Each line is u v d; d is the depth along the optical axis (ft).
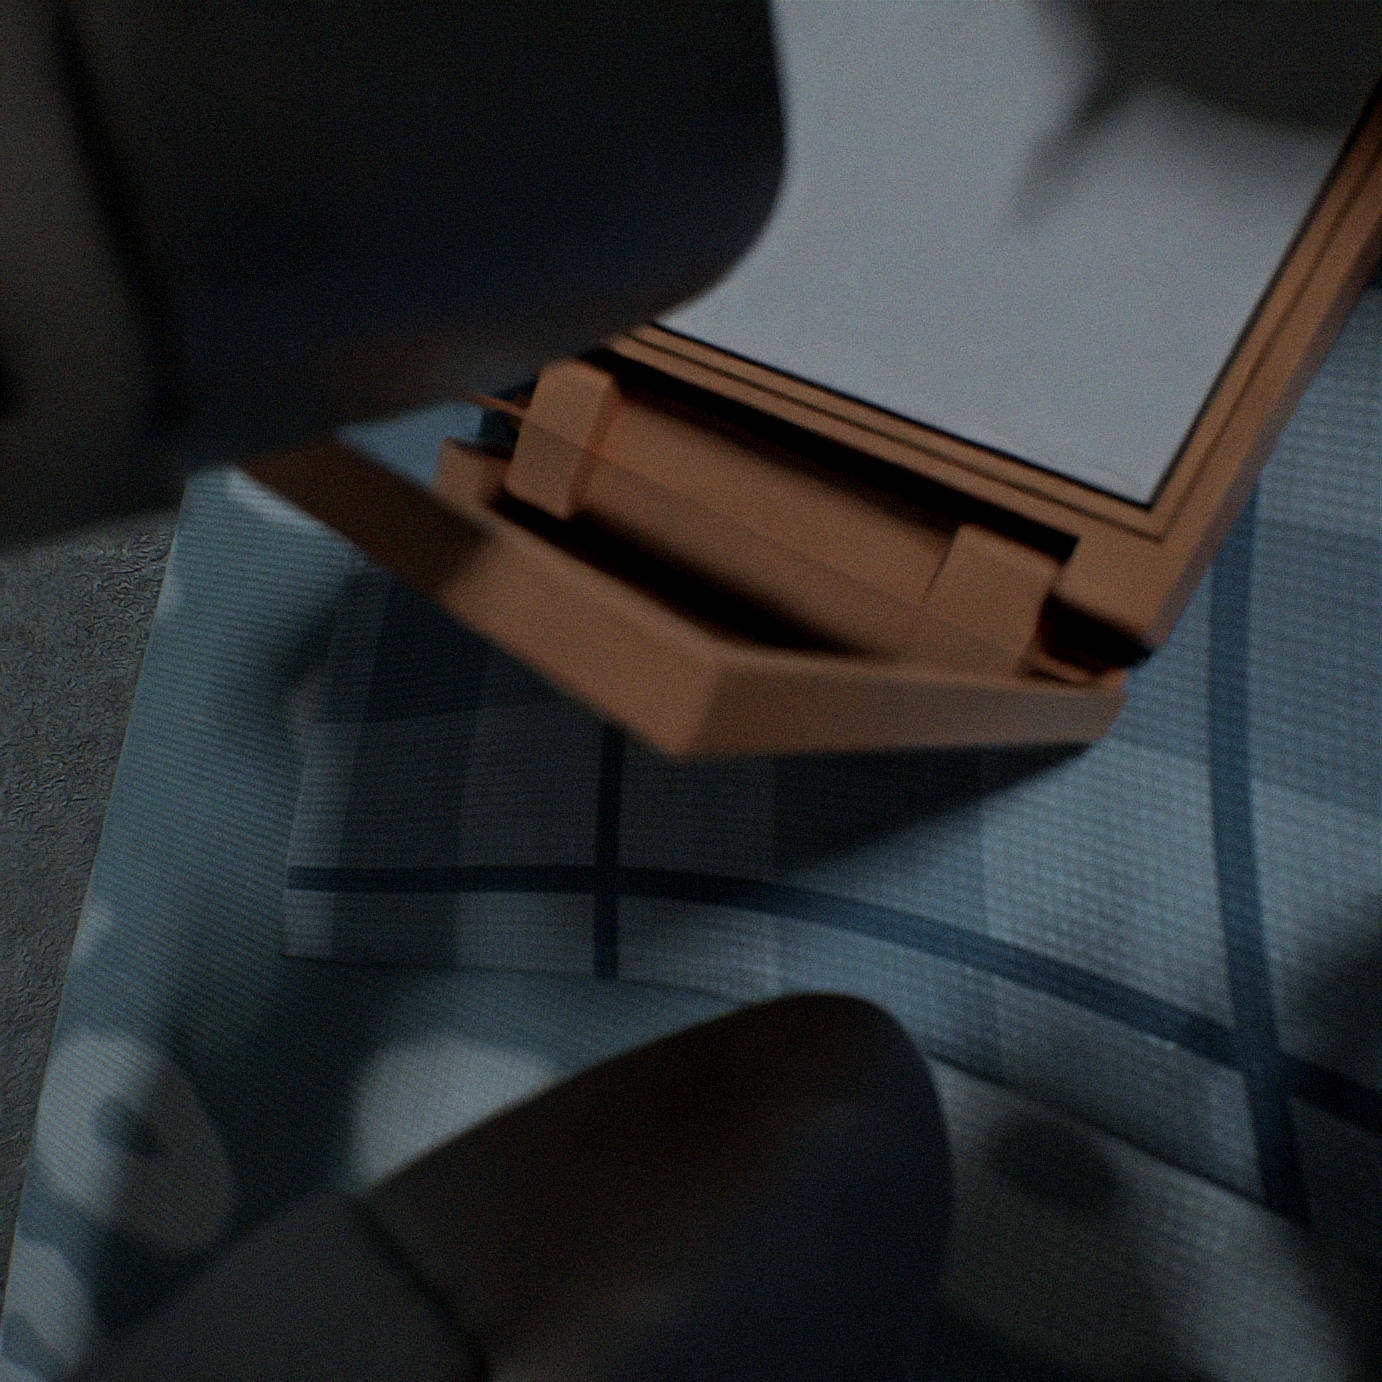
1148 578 0.270
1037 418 0.293
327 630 0.485
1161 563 0.269
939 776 0.323
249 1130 0.460
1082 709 0.264
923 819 0.323
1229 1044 0.272
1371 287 0.279
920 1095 0.194
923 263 0.318
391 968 0.431
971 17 0.322
